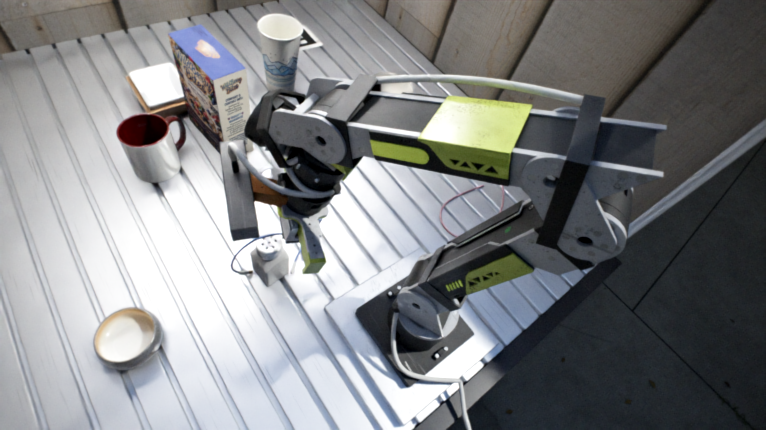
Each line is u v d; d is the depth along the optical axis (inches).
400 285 26.37
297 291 26.07
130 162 27.11
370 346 24.34
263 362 23.26
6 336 21.37
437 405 23.77
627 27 27.18
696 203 84.53
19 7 30.98
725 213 84.59
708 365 62.75
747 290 73.39
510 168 11.94
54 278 23.56
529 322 28.04
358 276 27.51
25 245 24.29
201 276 25.40
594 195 11.12
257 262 24.21
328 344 24.56
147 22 37.87
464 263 16.29
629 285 68.69
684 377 60.75
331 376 23.55
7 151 27.63
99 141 30.13
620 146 10.96
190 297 24.52
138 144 28.57
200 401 21.52
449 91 41.11
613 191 10.81
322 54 40.52
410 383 23.00
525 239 13.78
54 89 31.50
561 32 30.96
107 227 26.01
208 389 21.92
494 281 15.98
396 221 30.70
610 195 12.09
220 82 24.88
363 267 27.97
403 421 22.33
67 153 28.48
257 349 23.59
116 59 35.31
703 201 85.37
